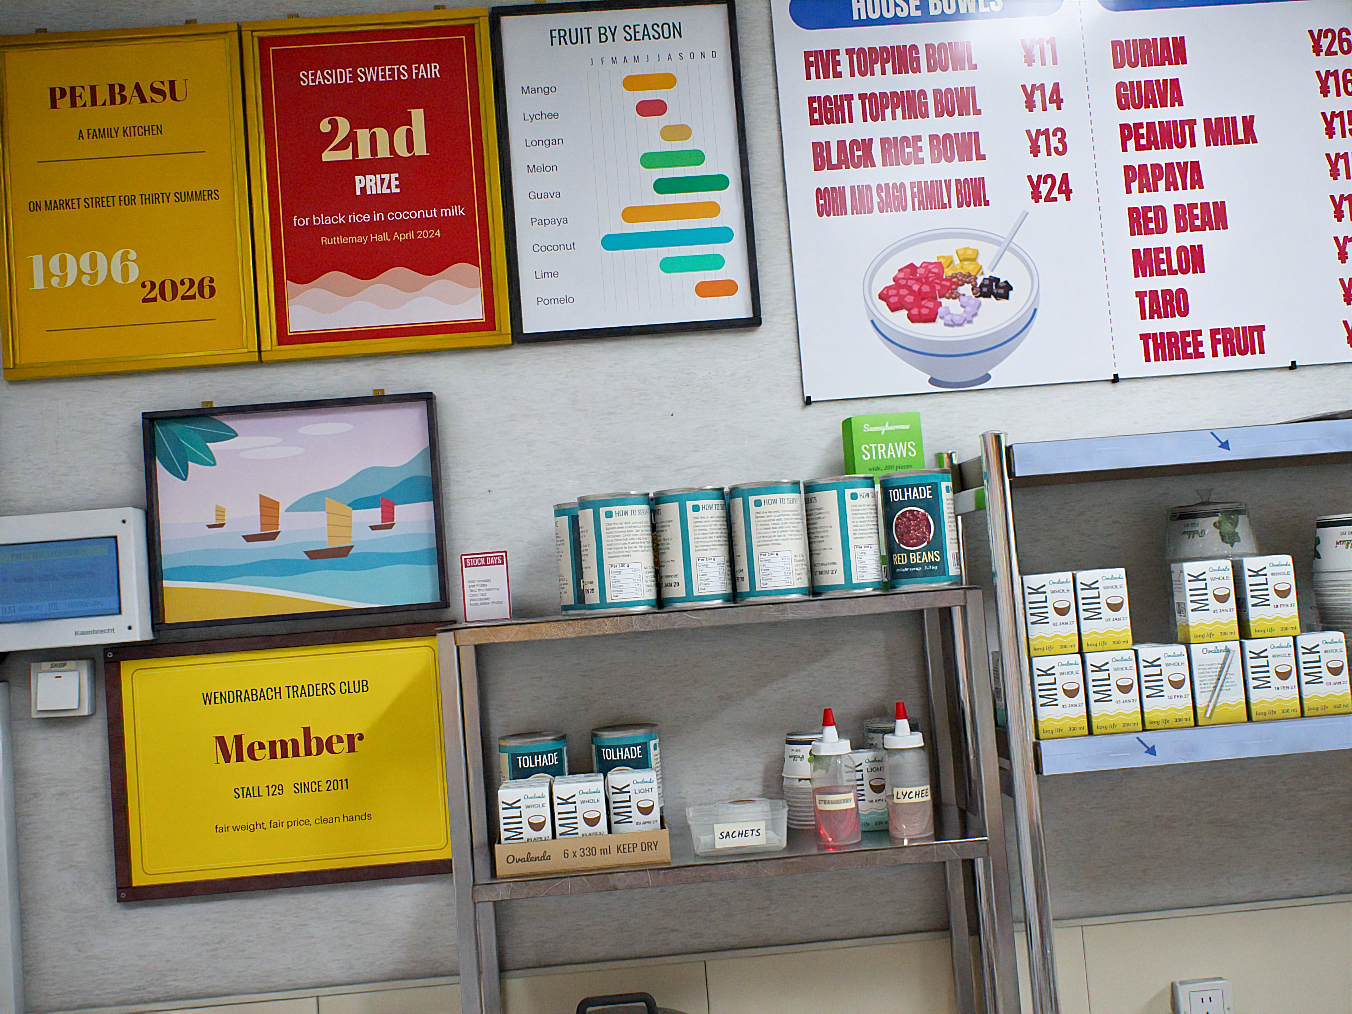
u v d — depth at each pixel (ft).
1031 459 6.107
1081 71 7.287
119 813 6.799
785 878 6.985
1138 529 7.175
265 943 6.854
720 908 6.962
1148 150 7.276
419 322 7.050
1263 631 6.188
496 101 7.169
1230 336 7.232
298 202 7.061
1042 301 7.200
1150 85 7.298
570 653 7.008
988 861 6.077
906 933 6.975
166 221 7.026
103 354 6.970
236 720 6.889
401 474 6.971
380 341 7.014
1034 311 7.195
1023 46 7.281
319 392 7.035
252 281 6.985
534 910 6.921
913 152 7.220
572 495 7.059
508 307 7.033
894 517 6.259
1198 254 7.252
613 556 6.124
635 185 7.142
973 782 6.889
